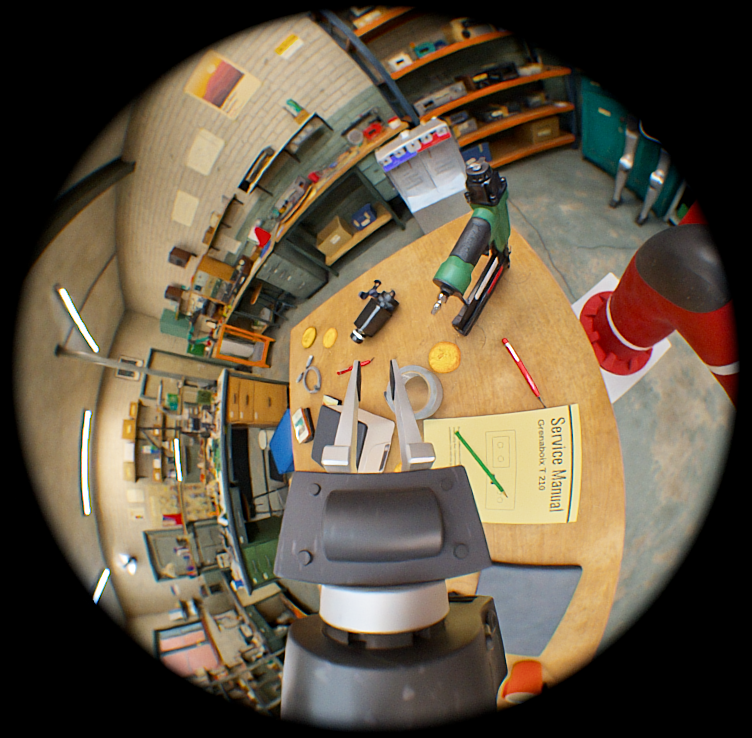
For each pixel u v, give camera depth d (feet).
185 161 2.181
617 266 1.709
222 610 3.603
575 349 0.746
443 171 2.769
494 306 1.090
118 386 5.016
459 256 0.679
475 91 1.346
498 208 0.550
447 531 0.194
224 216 4.600
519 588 0.522
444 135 1.773
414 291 1.498
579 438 0.647
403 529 0.173
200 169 2.677
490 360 1.062
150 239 3.715
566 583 0.369
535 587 0.469
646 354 0.561
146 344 6.846
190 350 9.127
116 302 4.438
